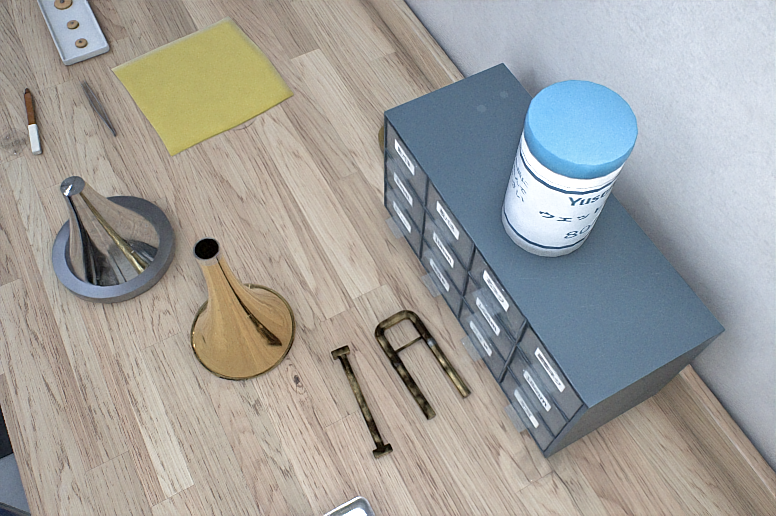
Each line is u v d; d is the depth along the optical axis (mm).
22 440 777
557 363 631
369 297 869
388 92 1034
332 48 1076
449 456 775
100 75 1043
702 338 644
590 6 672
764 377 672
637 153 703
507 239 693
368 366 825
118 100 1019
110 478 758
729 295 667
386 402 804
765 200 576
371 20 1107
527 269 677
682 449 782
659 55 616
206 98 1022
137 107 1013
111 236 823
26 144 978
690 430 793
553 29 742
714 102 581
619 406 723
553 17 733
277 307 832
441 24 976
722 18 537
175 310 857
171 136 986
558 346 638
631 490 759
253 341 791
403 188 826
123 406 798
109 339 837
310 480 760
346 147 983
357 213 929
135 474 761
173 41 1077
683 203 671
